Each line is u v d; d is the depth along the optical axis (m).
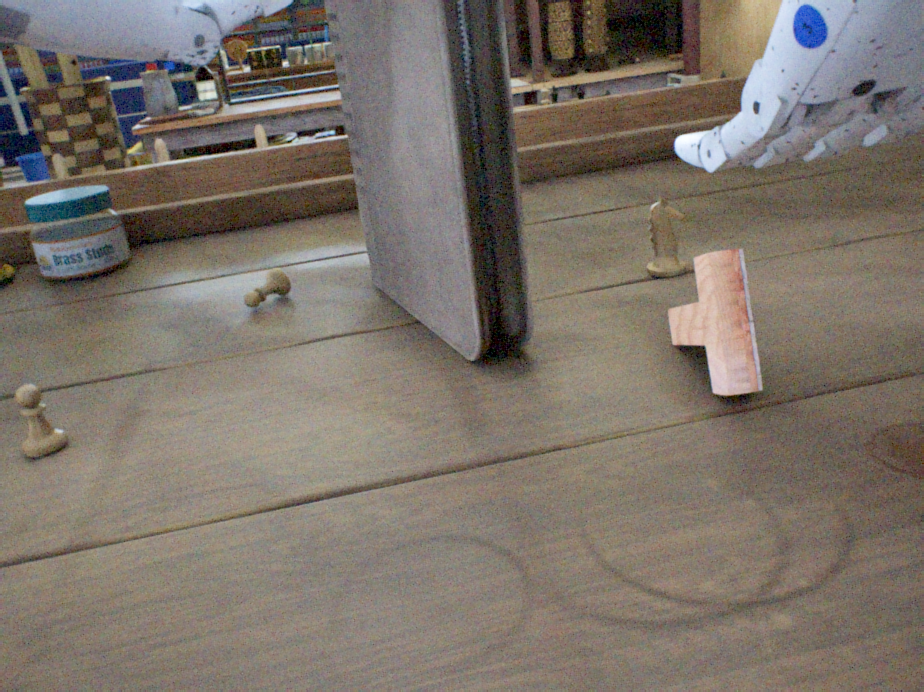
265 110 2.368
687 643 0.222
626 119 0.900
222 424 0.380
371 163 0.478
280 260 0.628
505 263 0.394
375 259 0.524
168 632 0.252
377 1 0.399
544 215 0.657
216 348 0.471
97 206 0.641
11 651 0.252
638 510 0.280
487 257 0.398
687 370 0.373
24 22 0.222
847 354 0.369
